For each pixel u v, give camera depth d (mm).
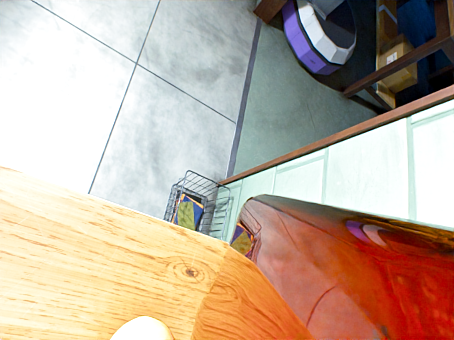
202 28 1458
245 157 1458
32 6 1025
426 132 539
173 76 1305
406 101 2737
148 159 1163
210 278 307
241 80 1545
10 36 968
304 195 785
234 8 1621
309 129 1802
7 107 925
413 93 2873
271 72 1698
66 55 1059
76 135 1027
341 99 2083
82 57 1090
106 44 1154
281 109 1686
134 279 263
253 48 1646
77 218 246
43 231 231
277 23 1821
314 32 1659
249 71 1591
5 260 214
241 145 1458
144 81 1218
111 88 1131
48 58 1022
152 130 1197
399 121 598
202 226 1245
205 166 1312
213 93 1419
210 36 1479
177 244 293
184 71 1345
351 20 1880
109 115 1107
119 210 267
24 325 213
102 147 1070
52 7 1063
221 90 1452
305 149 827
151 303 268
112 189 1062
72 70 1061
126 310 254
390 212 550
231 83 1500
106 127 1092
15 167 907
